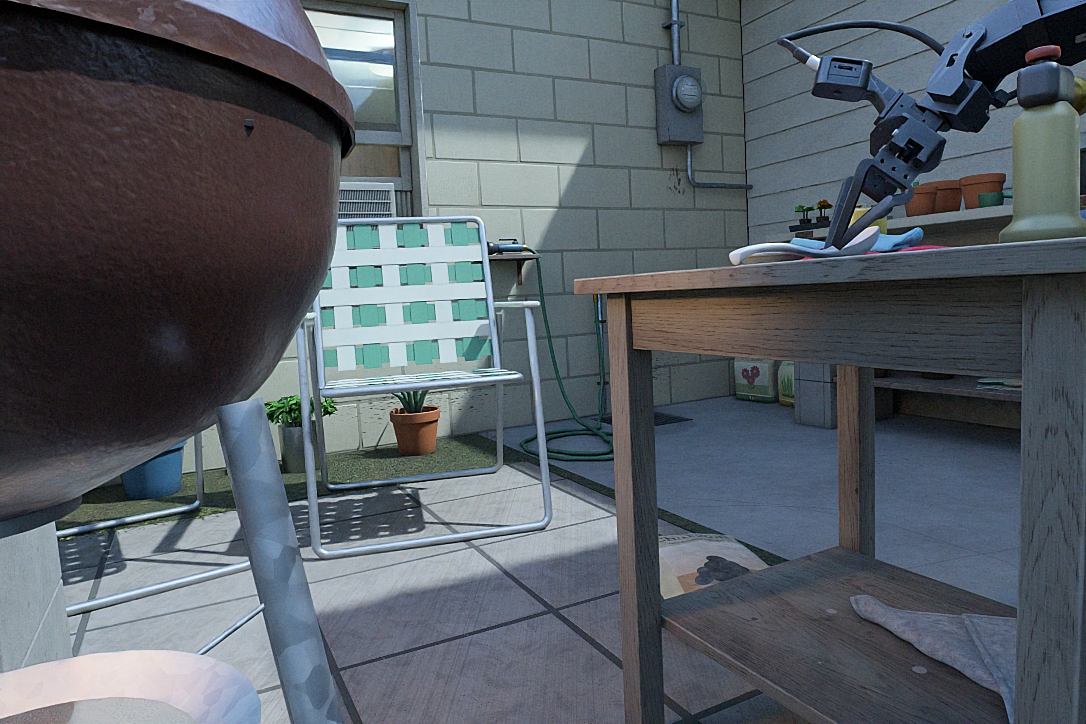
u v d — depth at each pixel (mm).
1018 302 456
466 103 3023
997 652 744
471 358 2180
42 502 358
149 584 1554
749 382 3571
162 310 294
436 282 2201
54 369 271
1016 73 2513
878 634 825
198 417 363
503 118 3108
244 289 331
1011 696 653
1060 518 434
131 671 547
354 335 2105
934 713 667
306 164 359
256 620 1351
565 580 1471
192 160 284
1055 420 432
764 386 3496
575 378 3353
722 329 715
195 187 287
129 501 2264
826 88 651
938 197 2466
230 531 1908
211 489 2371
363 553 1677
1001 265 426
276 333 389
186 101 279
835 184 3271
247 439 318
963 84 592
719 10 3630
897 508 1803
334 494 2231
